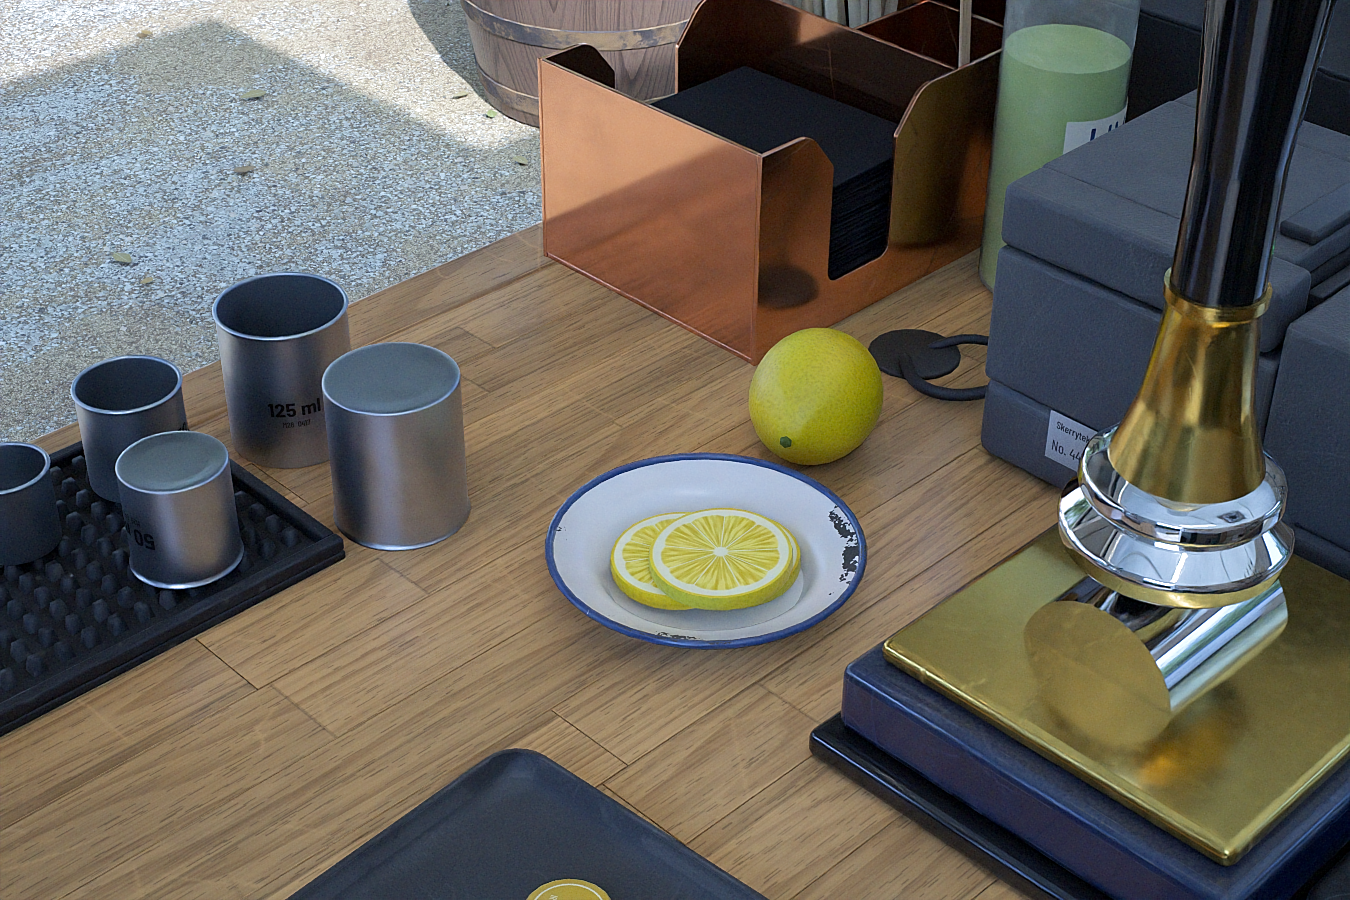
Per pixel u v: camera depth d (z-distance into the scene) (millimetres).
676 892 639
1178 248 596
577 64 948
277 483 828
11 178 4049
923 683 664
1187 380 607
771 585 738
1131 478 628
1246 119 559
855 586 742
